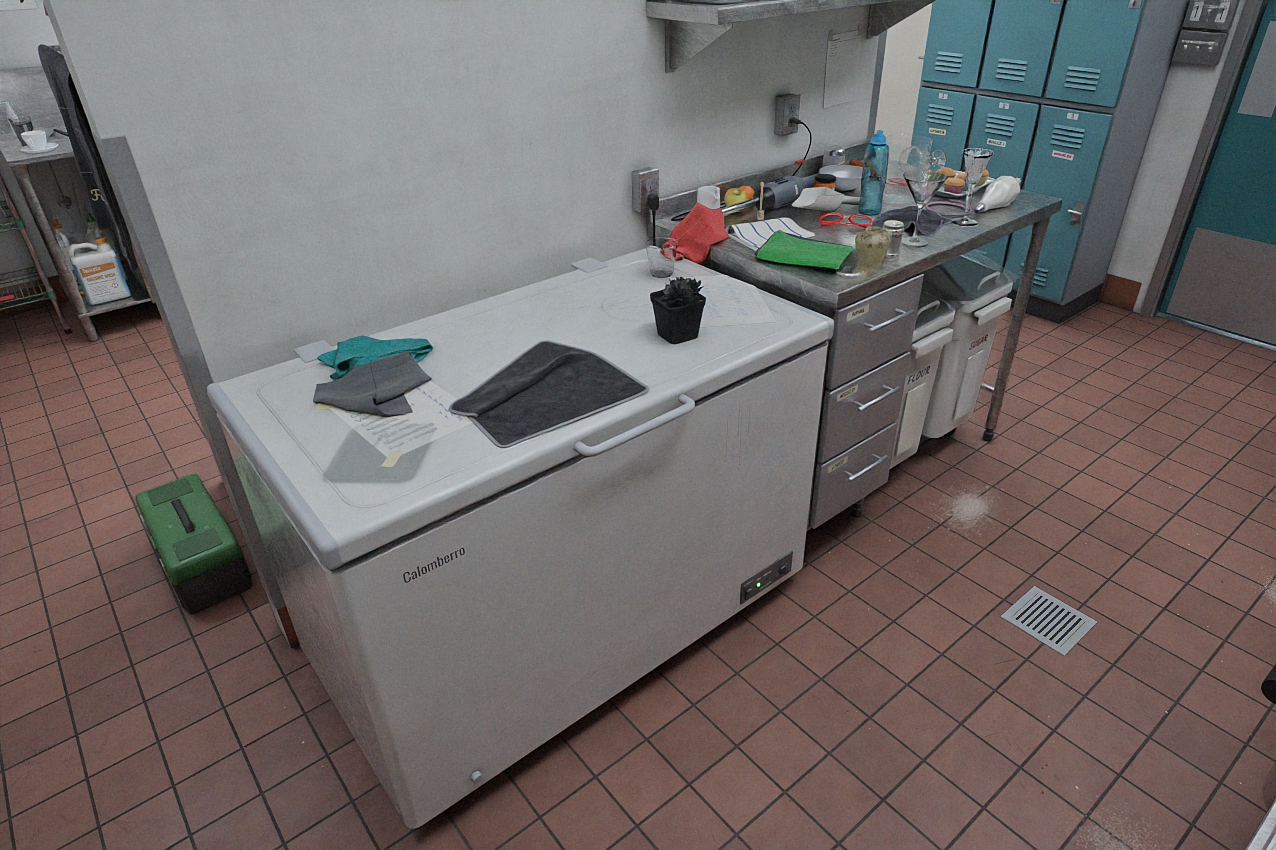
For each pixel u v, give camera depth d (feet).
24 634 7.384
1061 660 6.847
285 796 5.956
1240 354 11.314
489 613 5.041
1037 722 6.337
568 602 5.497
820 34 8.278
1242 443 9.483
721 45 7.515
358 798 5.929
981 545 8.092
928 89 12.446
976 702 6.509
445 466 4.627
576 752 6.210
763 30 7.768
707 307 6.366
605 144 7.136
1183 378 10.790
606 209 7.436
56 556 8.288
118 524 8.706
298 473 4.603
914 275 6.905
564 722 6.047
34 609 7.652
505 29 6.127
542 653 5.542
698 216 7.320
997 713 6.416
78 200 13.447
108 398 11.030
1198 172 11.201
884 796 5.843
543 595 5.301
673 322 5.724
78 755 6.293
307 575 4.824
